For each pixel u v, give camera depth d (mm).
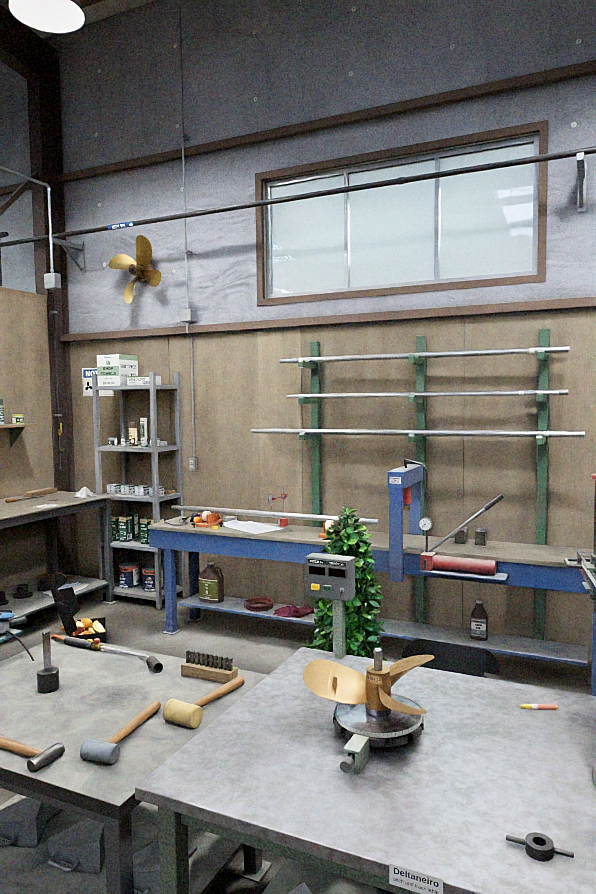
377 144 4518
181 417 5374
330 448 4821
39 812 2194
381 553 3894
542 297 4122
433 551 3747
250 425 5098
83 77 5567
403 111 4384
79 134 5621
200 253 5187
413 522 4199
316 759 1556
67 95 5651
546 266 4100
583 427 4073
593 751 1576
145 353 5483
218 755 1579
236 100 4954
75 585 5233
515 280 4180
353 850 1241
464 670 3123
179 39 5036
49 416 5648
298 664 2116
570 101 3975
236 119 4958
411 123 4400
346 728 1607
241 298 5062
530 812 1348
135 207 5421
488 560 3548
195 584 4876
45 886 1985
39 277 5612
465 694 1887
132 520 5511
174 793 1428
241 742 1638
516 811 1352
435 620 4573
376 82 4491
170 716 1921
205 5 5000
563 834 1279
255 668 4012
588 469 4078
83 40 5529
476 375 4330
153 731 1893
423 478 4482
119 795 1587
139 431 5571
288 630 4667
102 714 2000
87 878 2016
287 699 1870
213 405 5231
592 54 3907
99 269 5648
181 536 4517
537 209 4154
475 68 4196
